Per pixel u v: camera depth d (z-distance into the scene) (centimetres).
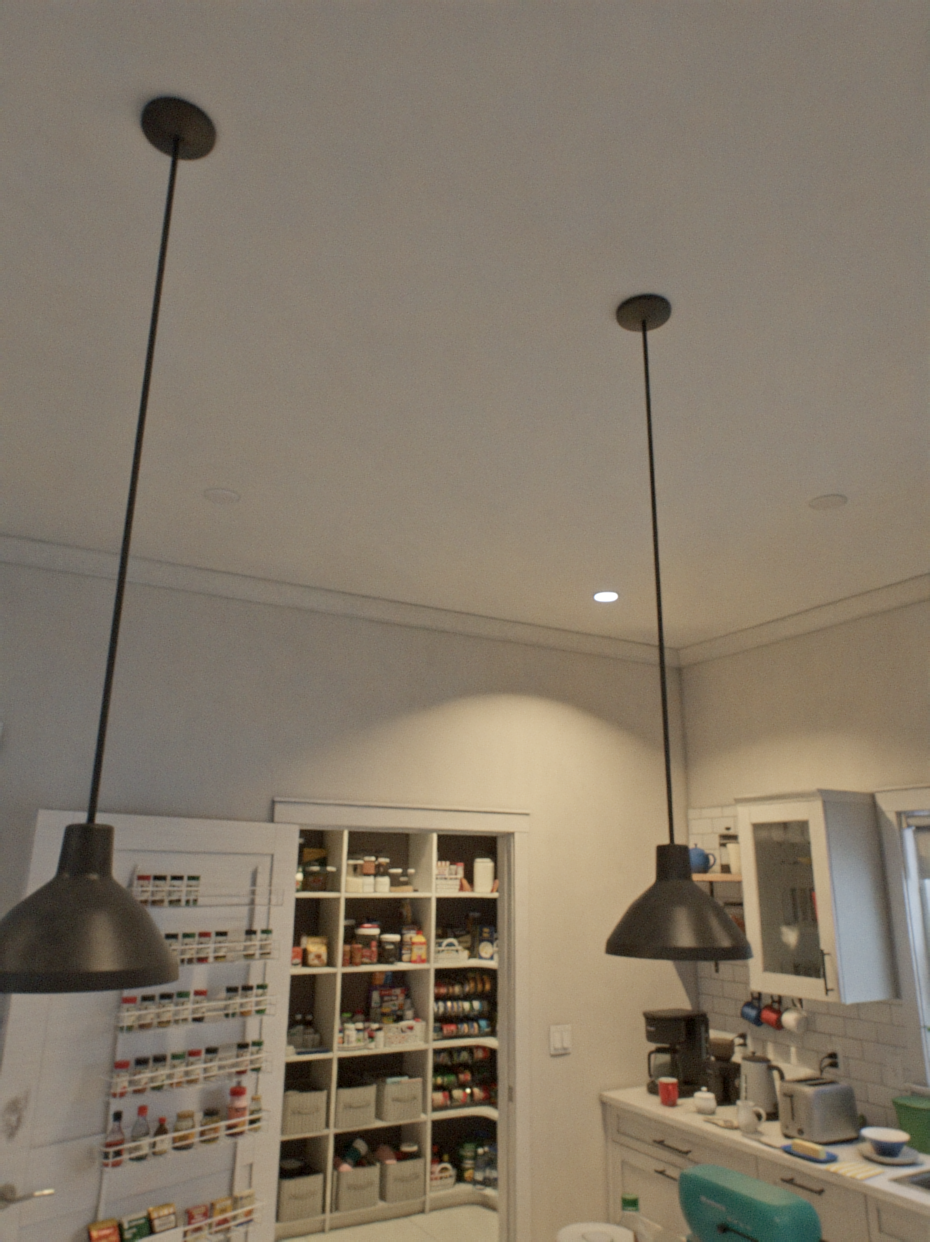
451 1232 477.5
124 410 238.7
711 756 457.5
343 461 266.9
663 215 166.5
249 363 216.2
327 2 126.5
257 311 196.2
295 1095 482.7
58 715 327.7
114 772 332.5
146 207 165.8
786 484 279.4
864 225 168.5
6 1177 255.8
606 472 272.4
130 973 103.5
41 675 328.2
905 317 196.0
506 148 151.6
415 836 583.2
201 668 358.0
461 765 406.0
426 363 215.4
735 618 423.8
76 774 325.9
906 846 359.2
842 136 148.4
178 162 155.3
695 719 471.7
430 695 406.9
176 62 136.1
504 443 254.8
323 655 385.6
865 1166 297.9
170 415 241.1
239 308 195.2
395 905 575.0
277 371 219.5
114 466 271.7
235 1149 311.4
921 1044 337.9
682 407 234.4
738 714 445.6
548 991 400.0
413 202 163.9
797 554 339.5
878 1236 280.6
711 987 433.8
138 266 182.0
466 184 159.5
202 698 355.3
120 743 336.0
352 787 377.5
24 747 319.6
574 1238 174.5
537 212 166.1
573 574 364.5
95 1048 282.0
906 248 174.6
